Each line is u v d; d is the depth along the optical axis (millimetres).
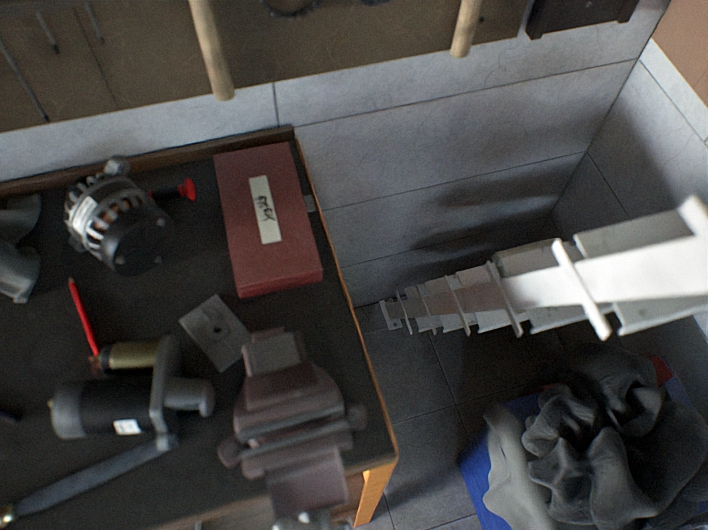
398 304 1675
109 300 912
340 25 879
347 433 667
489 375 1769
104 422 754
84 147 983
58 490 761
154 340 819
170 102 956
